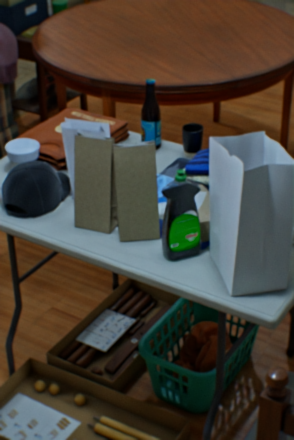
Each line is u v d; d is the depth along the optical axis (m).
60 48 3.862
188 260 2.306
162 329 2.909
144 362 3.008
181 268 2.273
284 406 2.005
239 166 2.017
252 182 1.996
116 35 4.006
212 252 2.304
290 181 2.013
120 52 3.798
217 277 2.233
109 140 2.315
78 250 2.372
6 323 3.254
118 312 3.239
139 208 2.355
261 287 2.163
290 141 4.602
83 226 2.458
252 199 2.021
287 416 2.004
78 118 3.012
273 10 4.299
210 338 2.918
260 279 2.148
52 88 4.922
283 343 3.116
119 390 2.891
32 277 3.521
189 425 2.688
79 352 3.040
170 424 2.738
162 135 4.702
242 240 2.069
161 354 3.076
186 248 2.299
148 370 2.833
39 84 4.524
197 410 2.797
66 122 2.459
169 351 3.090
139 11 4.330
